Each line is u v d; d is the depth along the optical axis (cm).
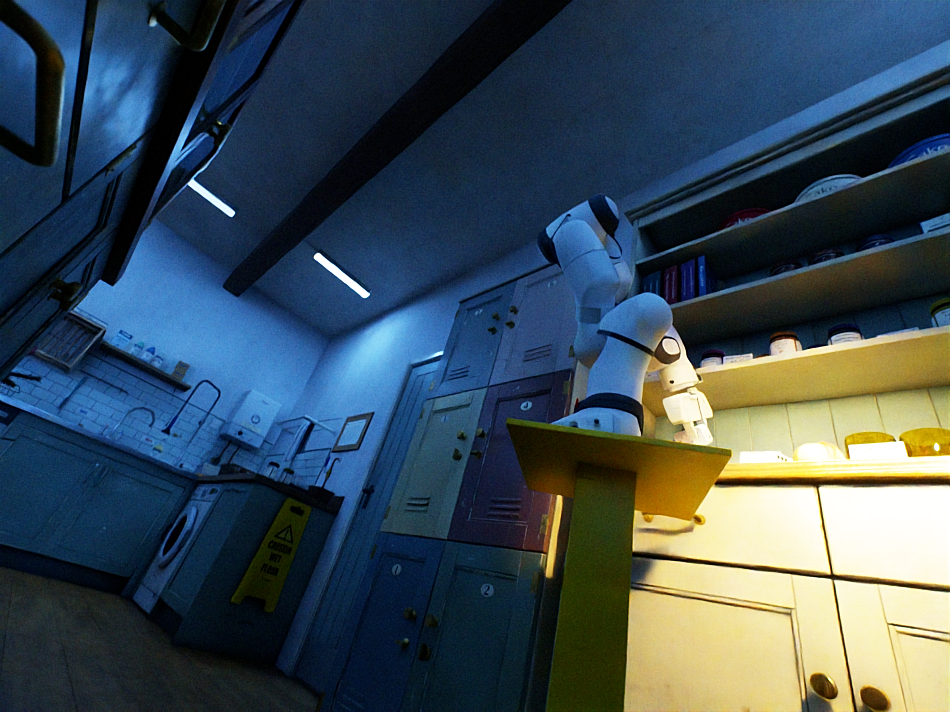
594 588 67.1
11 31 23.5
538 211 297.0
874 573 70.0
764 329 150.7
